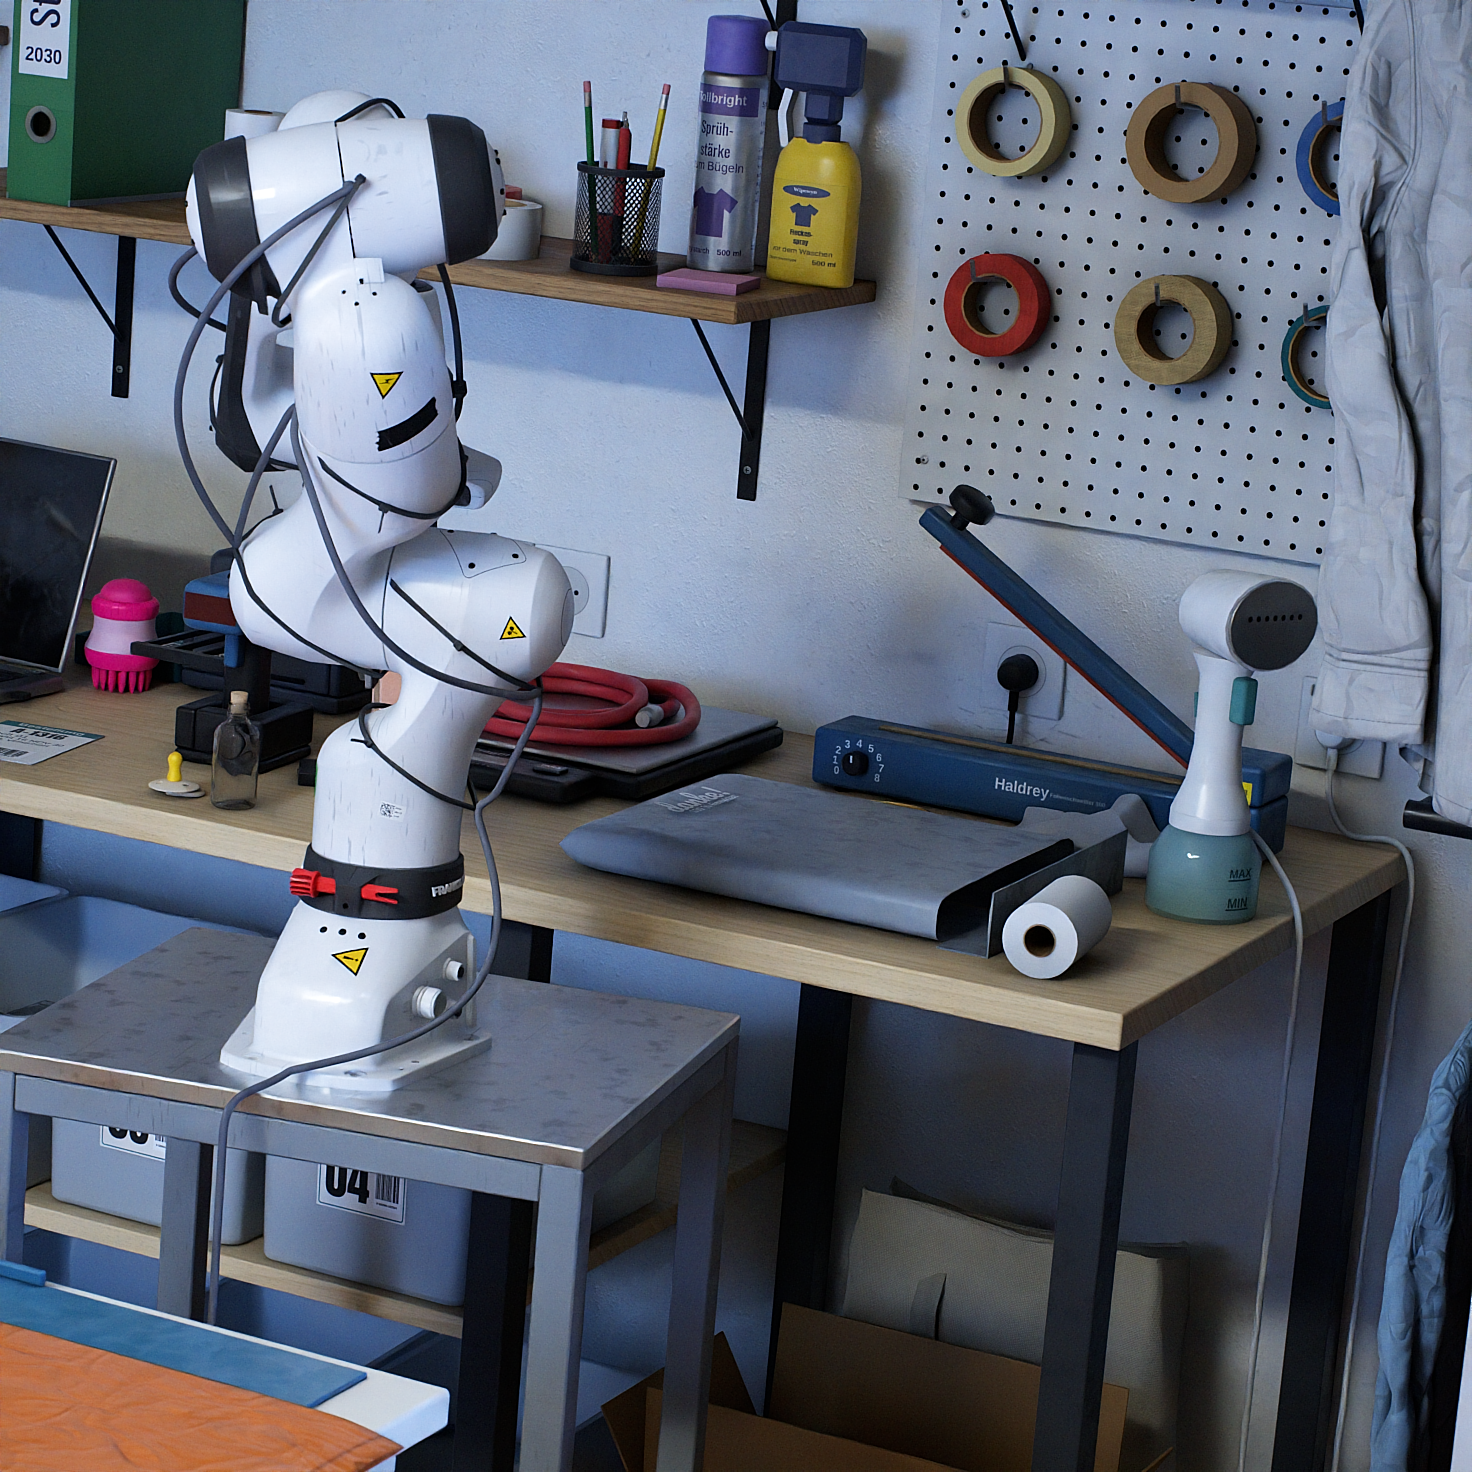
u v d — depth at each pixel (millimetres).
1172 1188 4112
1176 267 3935
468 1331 3671
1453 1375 3521
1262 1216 4074
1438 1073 3433
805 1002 4191
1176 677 4025
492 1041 3236
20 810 3759
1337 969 3935
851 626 4170
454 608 3107
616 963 4351
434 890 3169
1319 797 3980
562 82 4216
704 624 4242
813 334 4137
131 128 4217
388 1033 3122
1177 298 3889
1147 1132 4114
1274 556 3937
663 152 4179
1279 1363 4091
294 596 3115
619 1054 3230
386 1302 3717
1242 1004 4048
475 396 4318
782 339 4153
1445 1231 3433
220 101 4348
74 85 4121
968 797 3909
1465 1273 3503
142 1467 2450
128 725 4001
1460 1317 3507
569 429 4276
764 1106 4300
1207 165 3906
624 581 4275
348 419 2960
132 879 4606
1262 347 3910
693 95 4154
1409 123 3186
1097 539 4038
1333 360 3222
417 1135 3035
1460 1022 3953
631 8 4169
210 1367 2623
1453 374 3181
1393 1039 3986
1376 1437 3481
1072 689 4075
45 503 4142
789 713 4216
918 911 3463
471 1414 3683
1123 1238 4144
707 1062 3291
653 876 3570
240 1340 2671
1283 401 3909
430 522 3050
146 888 4600
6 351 4569
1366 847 3927
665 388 4220
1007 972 3406
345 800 3155
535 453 4298
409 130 2957
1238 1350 4108
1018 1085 4168
